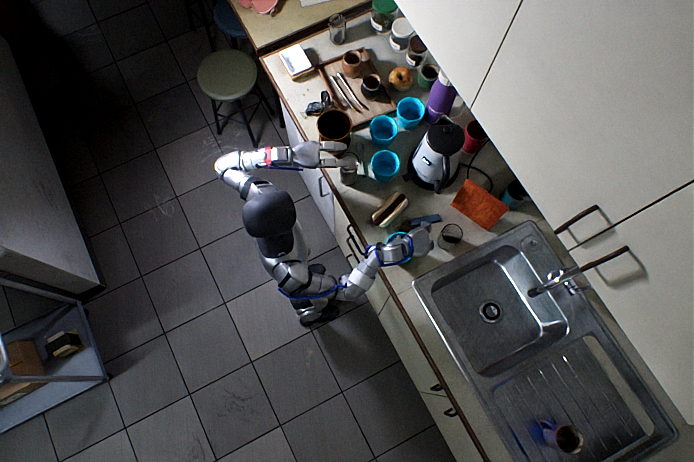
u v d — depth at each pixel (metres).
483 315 1.646
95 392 2.298
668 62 0.601
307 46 1.788
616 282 0.906
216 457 2.207
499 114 1.006
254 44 1.973
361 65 1.686
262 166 1.451
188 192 2.596
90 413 2.270
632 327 0.925
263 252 1.318
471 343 1.619
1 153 2.039
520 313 1.646
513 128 0.982
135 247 2.508
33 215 2.046
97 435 2.241
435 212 1.589
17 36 2.860
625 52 0.652
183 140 2.688
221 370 2.320
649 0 0.586
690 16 0.550
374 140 1.615
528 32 0.809
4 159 2.039
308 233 2.518
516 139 0.991
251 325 2.382
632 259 0.834
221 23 2.350
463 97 1.111
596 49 0.695
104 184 2.617
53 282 2.128
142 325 2.388
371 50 1.779
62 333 2.149
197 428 2.244
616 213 0.817
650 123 0.668
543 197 0.999
